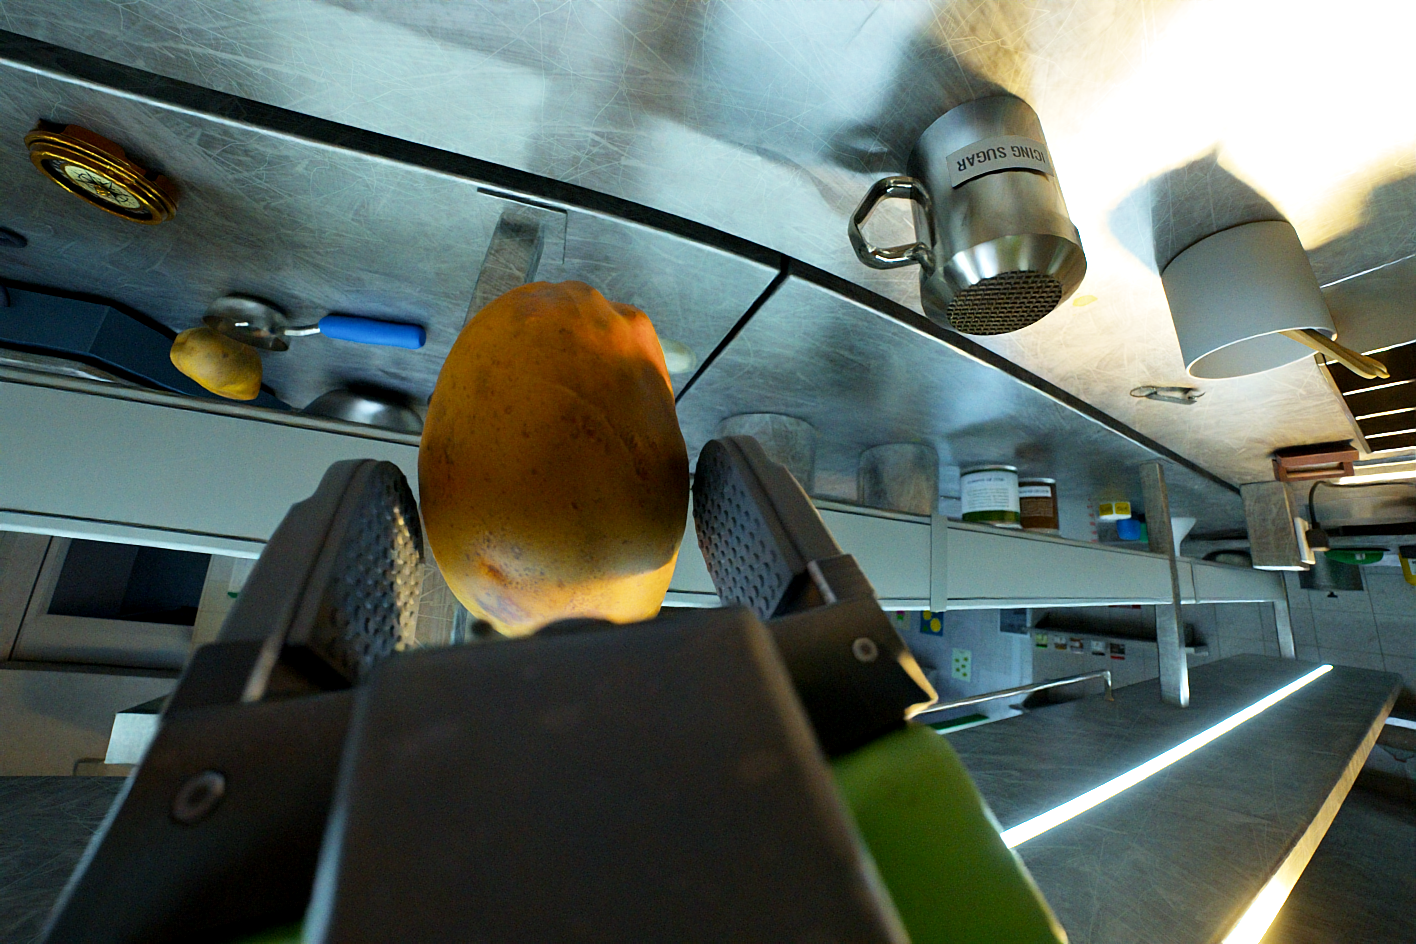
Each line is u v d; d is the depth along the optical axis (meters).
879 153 0.186
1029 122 0.145
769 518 0.084
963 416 0.505
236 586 2.098
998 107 0.147
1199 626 2.035
